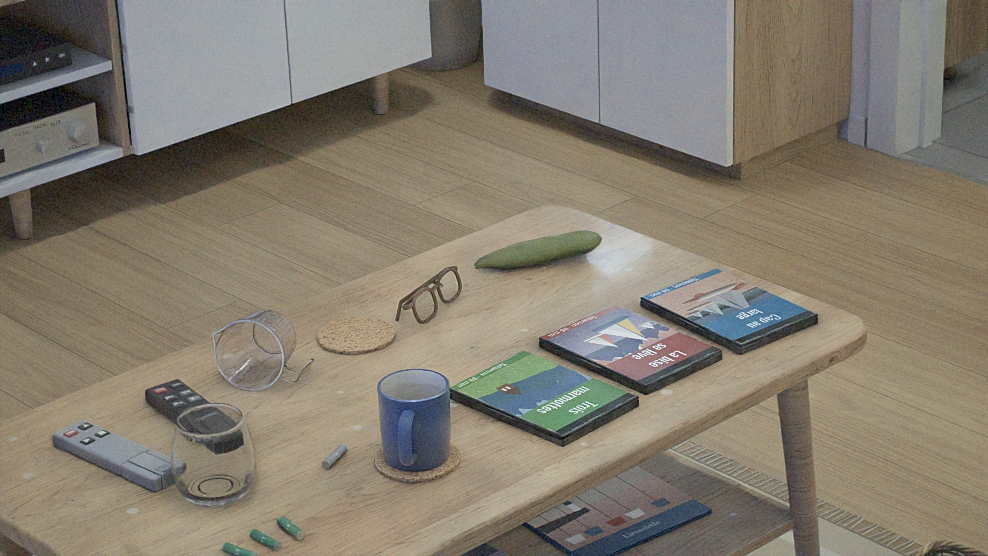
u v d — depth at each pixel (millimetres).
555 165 4695
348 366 2982
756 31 4465
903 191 4517
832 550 3347
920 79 4659
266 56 4630
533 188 4593
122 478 2743
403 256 4324
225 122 4607
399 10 4833
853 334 3015
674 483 3235
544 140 4819
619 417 2836
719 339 2997
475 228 4428
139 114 4461
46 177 4383
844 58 4673
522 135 4848
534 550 3090
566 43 4747
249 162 4765
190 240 4423
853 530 3405
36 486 2733
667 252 3262
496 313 3106
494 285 3185
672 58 4538
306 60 4702
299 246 4381
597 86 4718
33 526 2651
